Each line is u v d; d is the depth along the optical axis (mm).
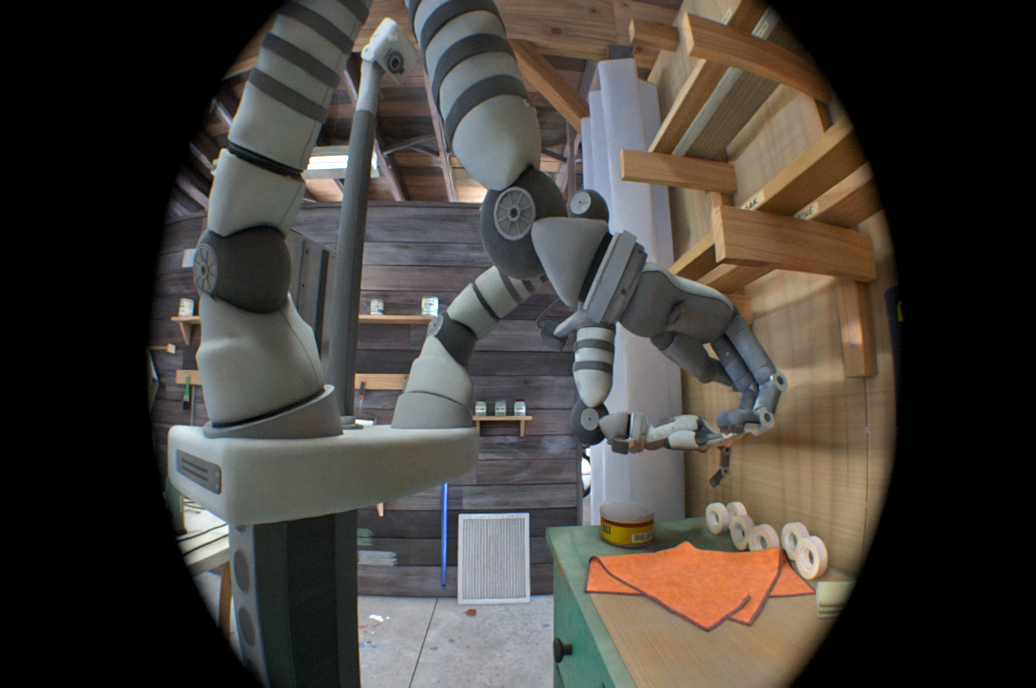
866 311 429
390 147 2943
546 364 2479
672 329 274
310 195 3781
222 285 338
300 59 299
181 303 2161
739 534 608
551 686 1441
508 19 1615
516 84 254
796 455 585
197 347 2261
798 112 550
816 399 544
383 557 2223
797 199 374
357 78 2318
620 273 242
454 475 610
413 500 2288
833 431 505
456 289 2487
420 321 2356
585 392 612
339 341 607
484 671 1540
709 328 276
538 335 2500
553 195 257
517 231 251
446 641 1763
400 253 2482
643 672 309
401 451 485
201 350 338
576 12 1659
